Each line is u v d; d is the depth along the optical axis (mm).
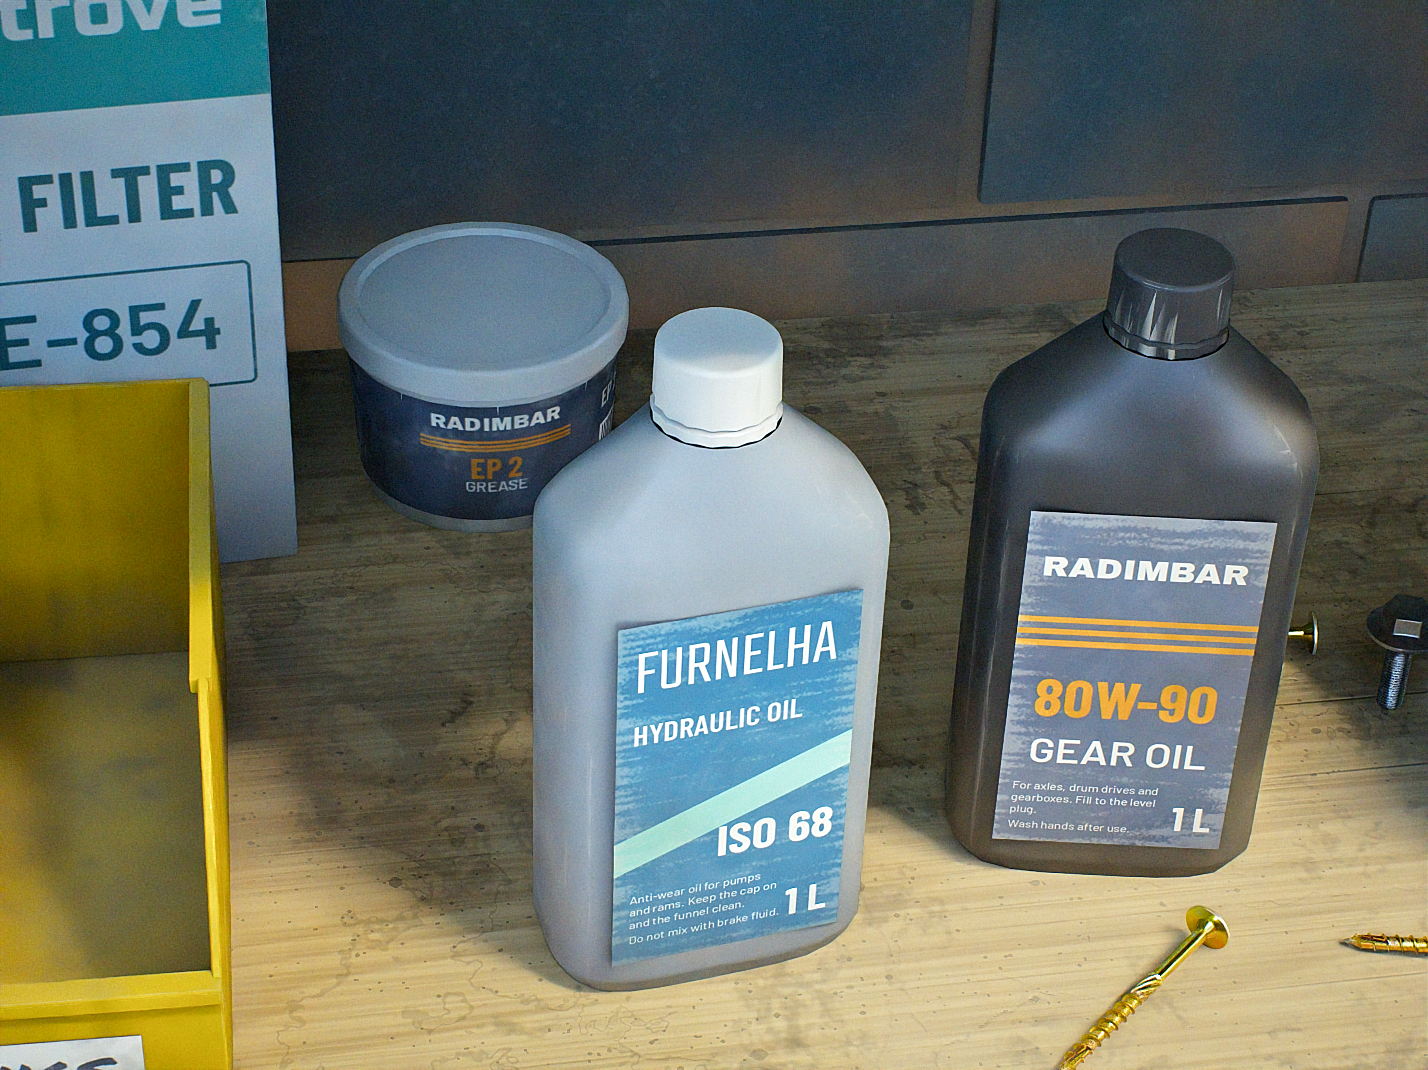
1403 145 1448
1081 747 1013
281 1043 973
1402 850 1068
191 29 1042
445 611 1160
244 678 1123
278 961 1003
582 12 1330
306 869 1040
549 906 989
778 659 926
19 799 1058
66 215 1072
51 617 1109
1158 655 989
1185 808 1027
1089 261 1456
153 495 1083
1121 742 1011
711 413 880
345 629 1148
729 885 976
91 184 1068
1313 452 956
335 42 1317
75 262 1084
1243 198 1456
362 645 1141
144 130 1060
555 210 1387
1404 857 1065
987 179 1418
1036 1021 993
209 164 1074
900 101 1385
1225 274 927
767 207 1406
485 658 1137
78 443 1066
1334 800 1089
